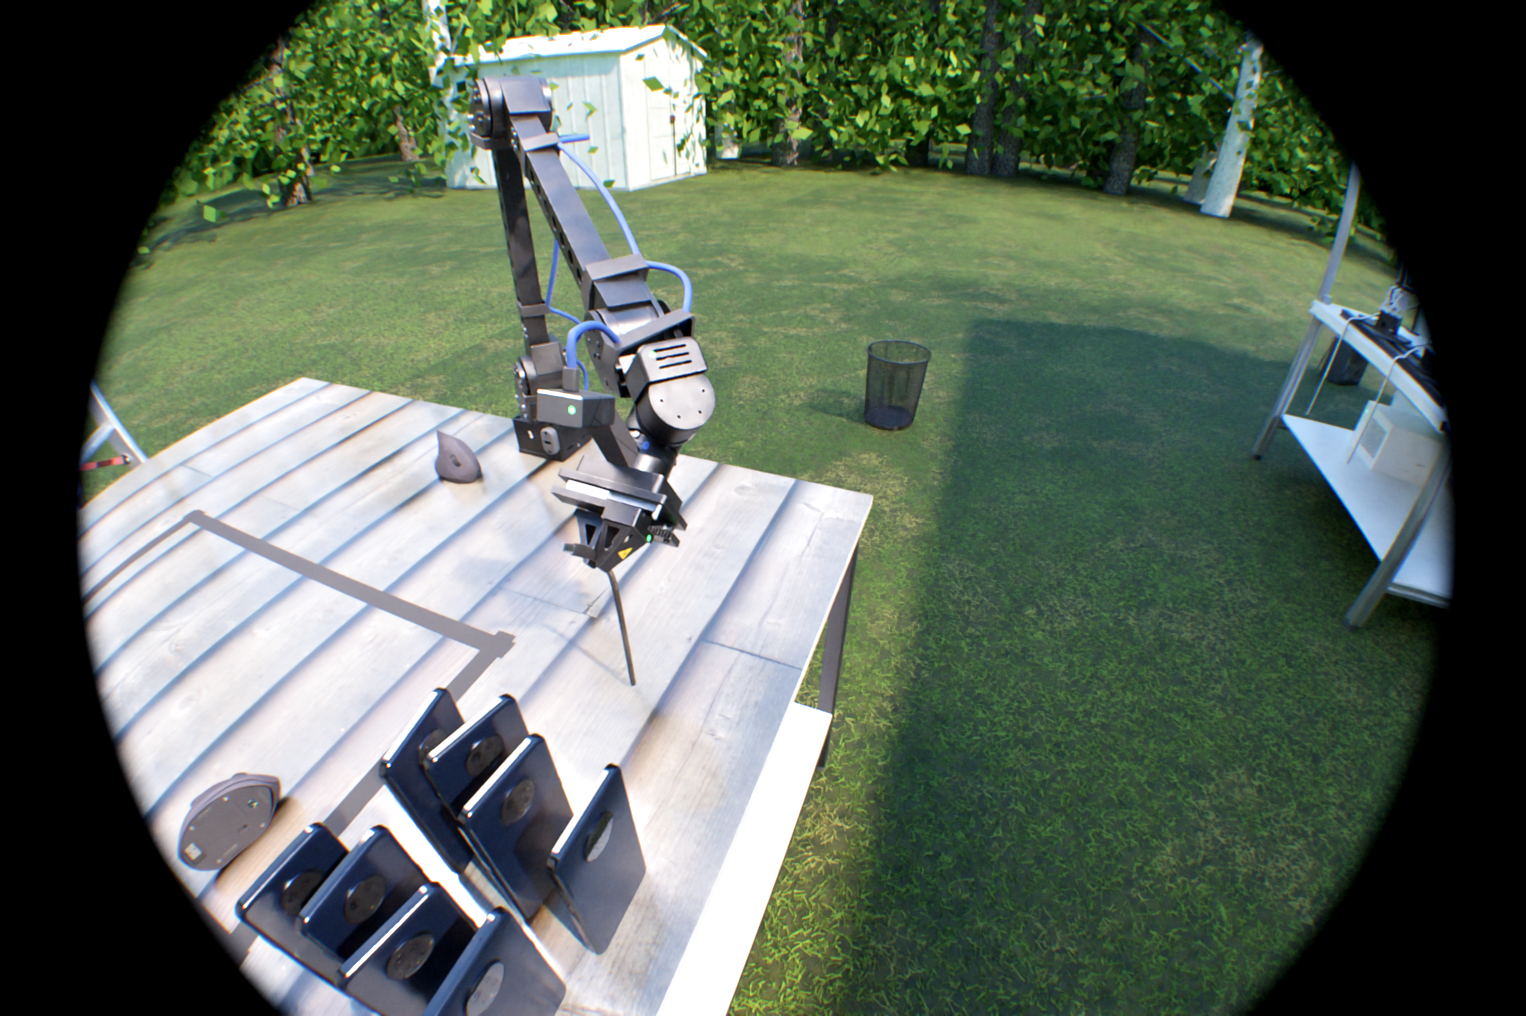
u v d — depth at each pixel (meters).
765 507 0.929
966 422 2.864
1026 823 1.284
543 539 0.853
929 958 1.064
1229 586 1.933
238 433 1.108
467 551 0.827
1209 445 2.767
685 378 0.491
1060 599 1.876
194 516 0.877
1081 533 2.162
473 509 0.909
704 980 0.845
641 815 0.532
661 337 0.552
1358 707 1.498
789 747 1.180
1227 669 1.636
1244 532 2.189
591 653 0.685
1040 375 3.379
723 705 0.632
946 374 3.341
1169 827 1.260
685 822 0.529
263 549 0.816
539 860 0.442
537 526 0.877
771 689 0.650
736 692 0.646
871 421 2.798
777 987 1.024
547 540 0.851
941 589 1.905
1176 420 2.976
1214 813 1.280
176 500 0.914
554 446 0.996
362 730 0.587
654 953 0.439
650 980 0.423
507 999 0.328
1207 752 1.416
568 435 1.018
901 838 1.260
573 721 0.611
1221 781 1.347
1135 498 2.362
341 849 0.358
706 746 0.592
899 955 1.069
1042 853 1.227
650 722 0.613
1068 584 1.935
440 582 0.774
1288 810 1.267
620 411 2.880
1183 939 1.059
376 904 0.343
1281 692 1.561
